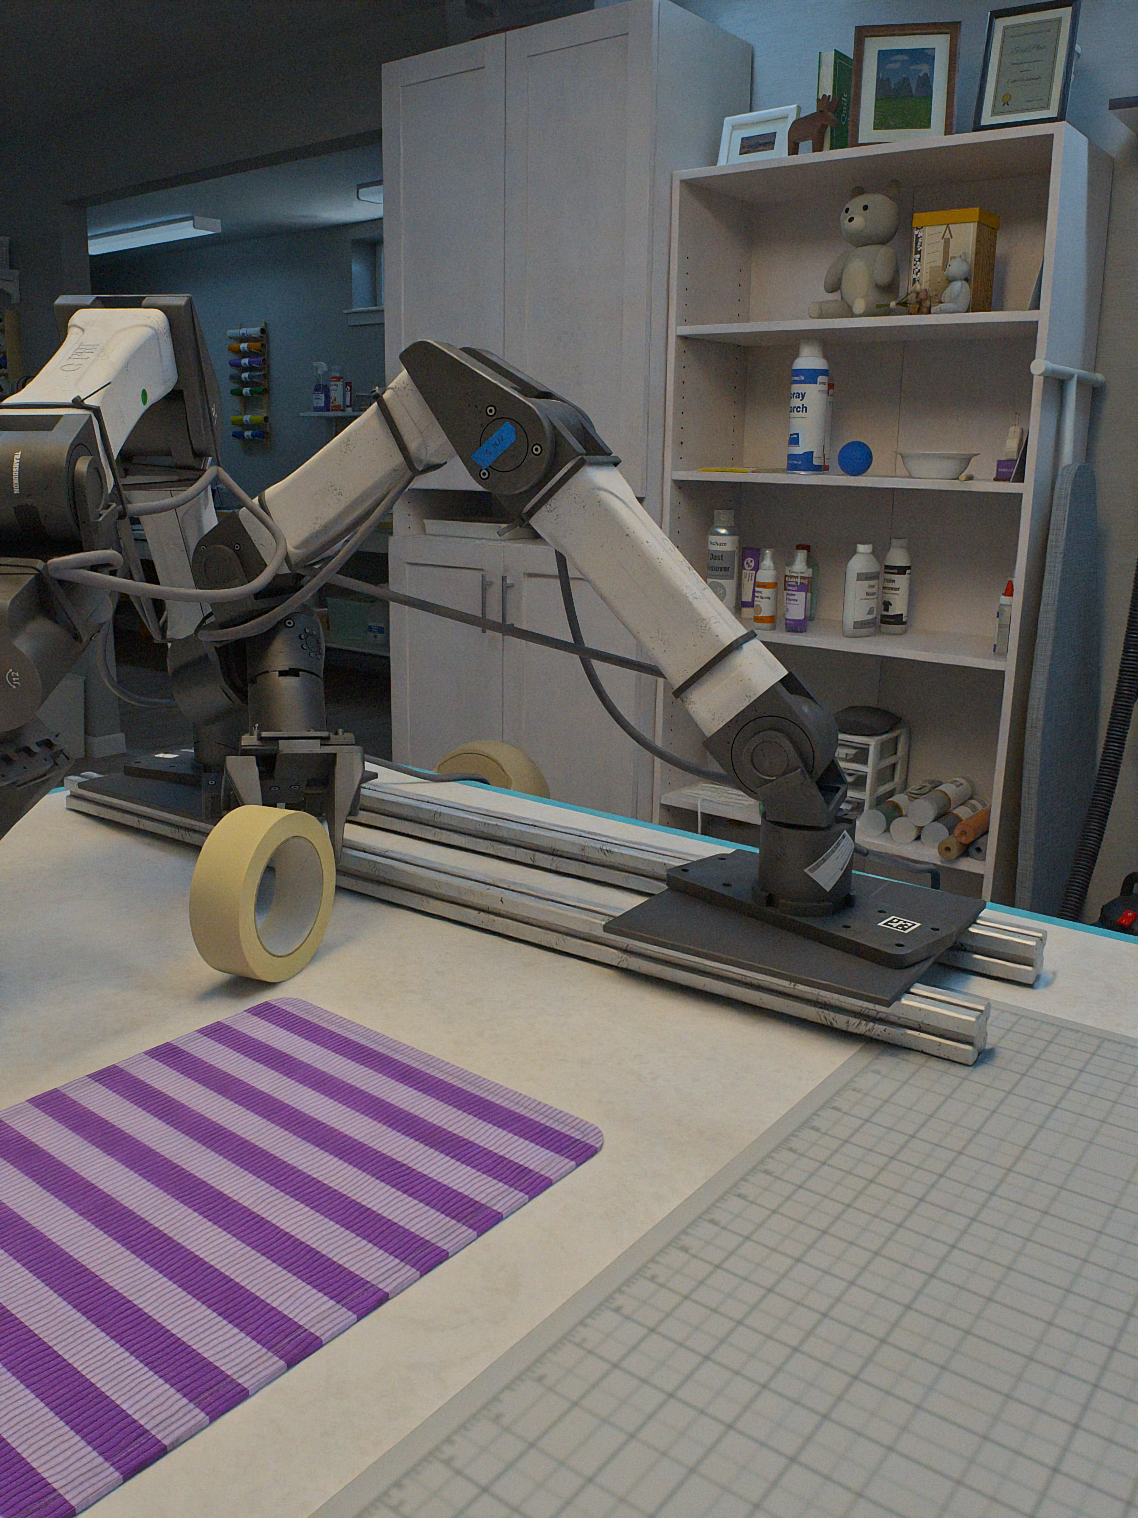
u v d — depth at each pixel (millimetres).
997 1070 690
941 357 2525
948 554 2599
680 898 851
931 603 2643
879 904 816
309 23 3309
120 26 3314
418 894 919
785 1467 413
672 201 2500
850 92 2385
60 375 715
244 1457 417
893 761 2656
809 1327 483
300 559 872
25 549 665
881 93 2286
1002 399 2465
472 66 2654
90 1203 554
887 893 866
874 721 2610
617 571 797
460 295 2810
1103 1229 545
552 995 788
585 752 2840
